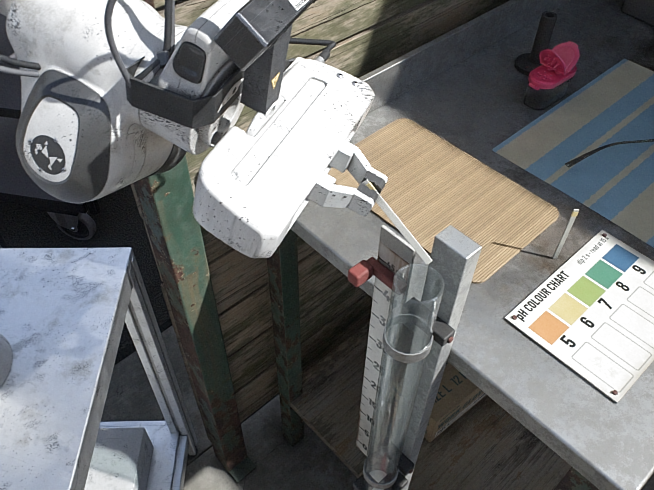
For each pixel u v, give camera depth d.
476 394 1.322
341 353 1.464
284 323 1.141
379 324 0.721
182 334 1.097
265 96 0.447
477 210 0.852
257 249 0.430
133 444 1.293
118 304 0.921
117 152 0.496
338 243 0.811
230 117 0.508
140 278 1.041
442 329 0.632
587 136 0.973
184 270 0.936
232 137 0.441
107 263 0.967
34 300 0.916
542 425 0.645
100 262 0.968
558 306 0.742
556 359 0.697
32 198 1.814
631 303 0.747
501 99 1.039
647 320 0.730
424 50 1.013
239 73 0.465
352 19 0.966
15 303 0.912
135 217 2.091
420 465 1.283
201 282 0.983
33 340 0.869
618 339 0.711
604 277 0.774
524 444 1.318
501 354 0.700
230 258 1.107
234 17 0.347
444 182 0.890
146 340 1.126
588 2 1.280
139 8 0.467
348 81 0.529
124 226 2.062
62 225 1.942
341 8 0.935
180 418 1.363
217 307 1.168
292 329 1.176
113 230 2.049
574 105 1.029
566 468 1.284
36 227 2.052
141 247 2.000
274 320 1.171
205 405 1.280
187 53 0.422
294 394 1.365
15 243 2.003
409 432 0.849
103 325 0.888
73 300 0.918
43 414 0.794
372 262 0.643
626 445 0.629
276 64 0.432
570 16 1.238
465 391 1.290
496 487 1.255
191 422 1.596
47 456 0.757
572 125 0.991
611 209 0.861
